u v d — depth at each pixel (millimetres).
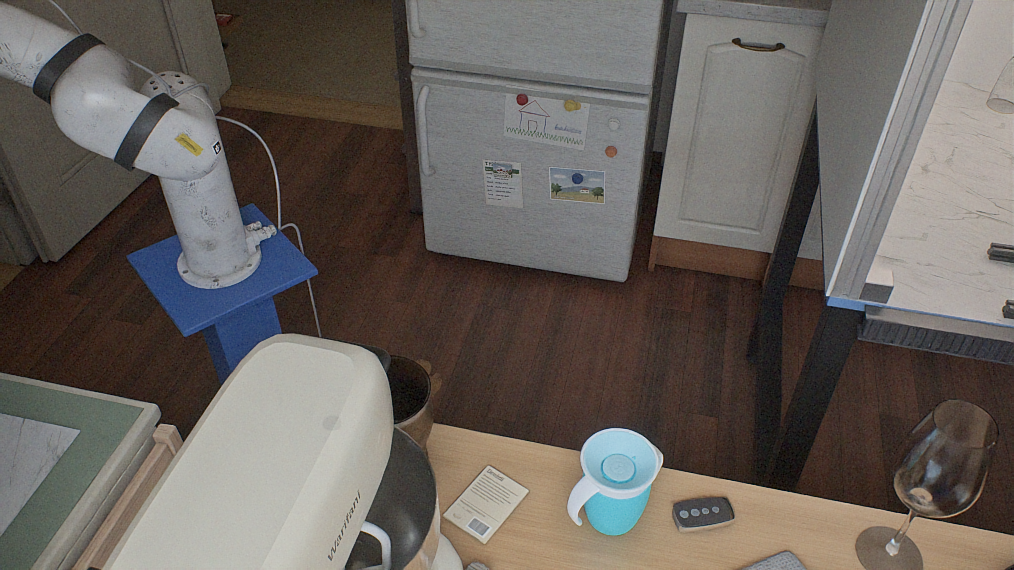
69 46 1012
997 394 2184
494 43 2016
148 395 2166
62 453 964
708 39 1992
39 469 946
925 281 1260
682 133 2173
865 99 1182
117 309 2396
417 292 2454
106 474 949
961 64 1673
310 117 3148
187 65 2927
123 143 1022
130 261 1330
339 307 2407
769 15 1902
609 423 2109
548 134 2149
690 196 2294
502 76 2075
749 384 2205
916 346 1220
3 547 879
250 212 1422
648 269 2523
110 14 2555
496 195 2316
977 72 1676
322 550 586
